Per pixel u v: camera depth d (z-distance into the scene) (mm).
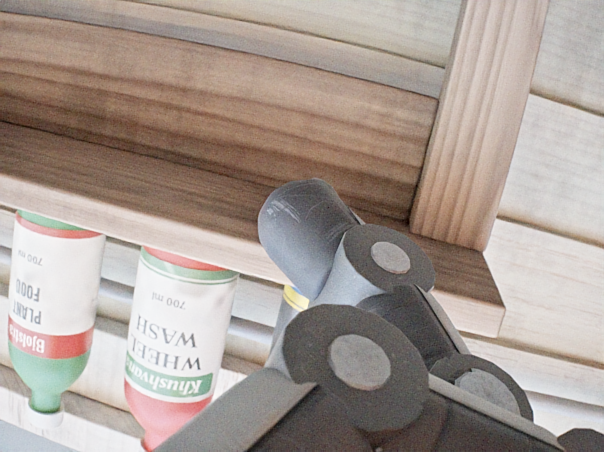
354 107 512
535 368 610
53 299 484
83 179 436
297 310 461
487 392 104
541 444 71
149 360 480
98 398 663
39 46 536
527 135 563
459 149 473
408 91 504
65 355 504
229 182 522
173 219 397
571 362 603
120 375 651
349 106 512
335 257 126
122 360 647
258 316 639
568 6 529
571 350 609
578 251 577
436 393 72
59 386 518
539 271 590
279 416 61
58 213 405
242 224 419
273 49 576
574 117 550
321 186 137
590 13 527
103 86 536
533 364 609
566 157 563
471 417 71
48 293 482
